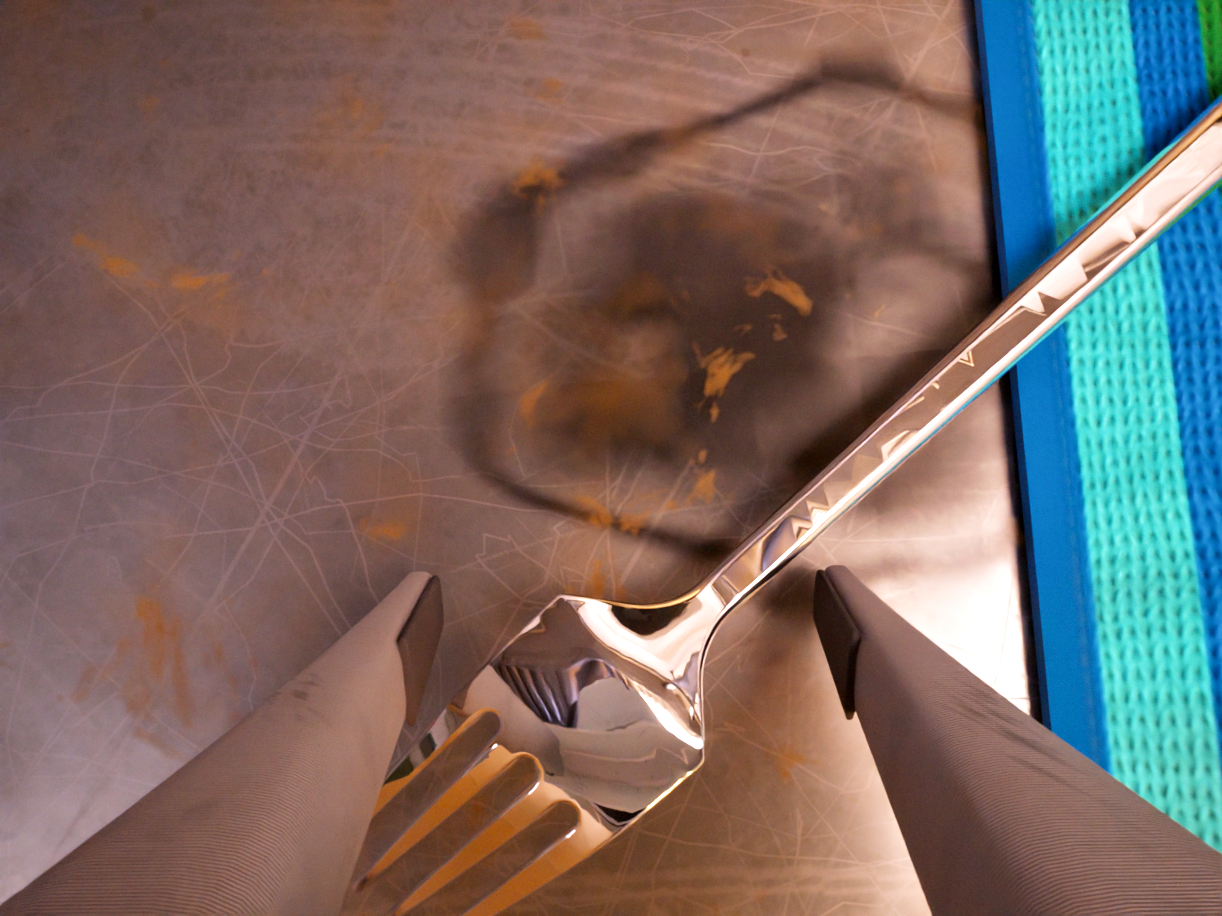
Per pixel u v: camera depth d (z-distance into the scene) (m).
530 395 0.147
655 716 0.114
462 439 0.146
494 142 0.153
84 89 0.160
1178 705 0.129
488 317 0.148
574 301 0.148
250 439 0.149
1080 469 0.135
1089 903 0.065
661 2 0.155
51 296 0.154
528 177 0.151
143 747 0.143
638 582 0.141
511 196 0.151
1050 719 0.130
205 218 0.155
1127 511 0.134
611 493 0.143
